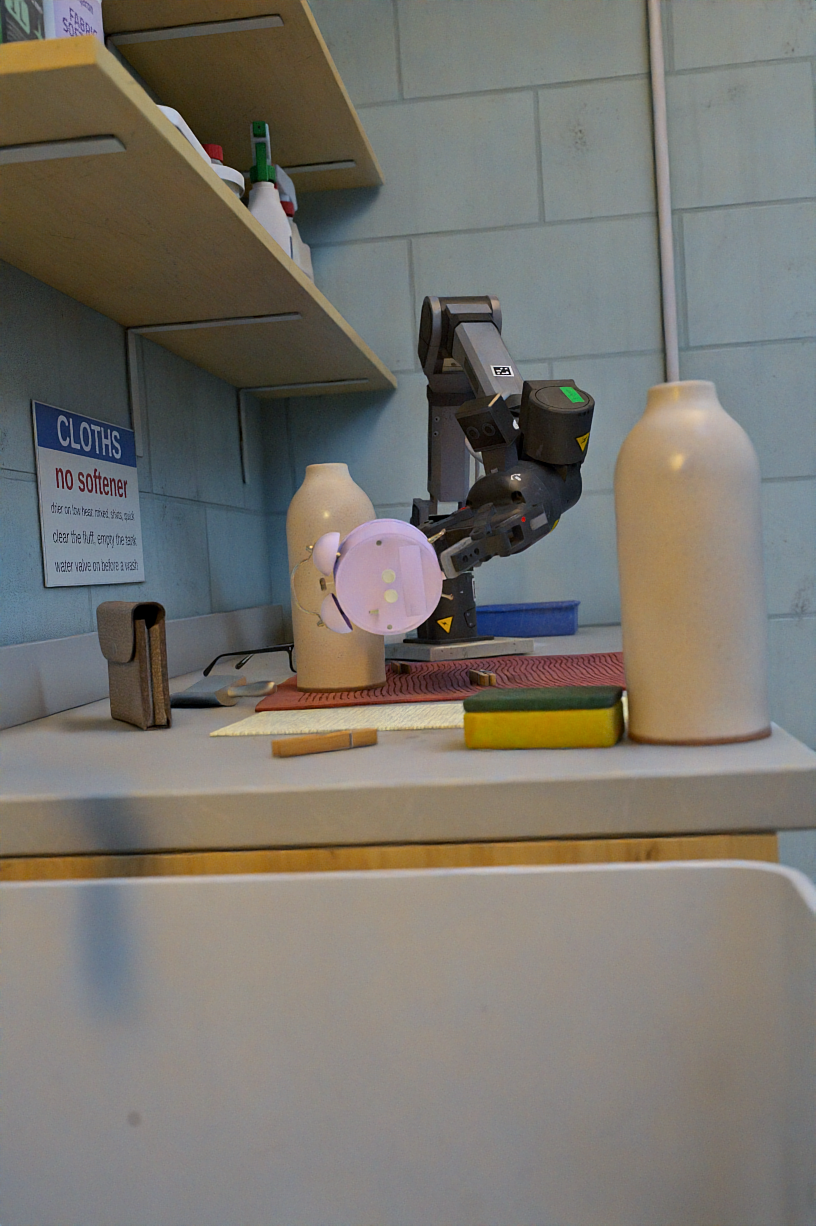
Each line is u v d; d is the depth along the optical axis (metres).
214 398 1.806
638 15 1.981
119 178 0.909
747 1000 0.597
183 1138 0.634
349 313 2.061
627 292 2.005
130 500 1.409
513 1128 0.613
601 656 1.390
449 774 0.676
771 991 0.588
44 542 1.167
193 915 0.635
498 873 0.616
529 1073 0.613
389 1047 0.621
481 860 0.663
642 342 2.006
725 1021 0.601
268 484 2.092
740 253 1.981
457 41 2.018
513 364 1.273
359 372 1.857
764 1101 0.591
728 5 1.964
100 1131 0.640
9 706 1.043
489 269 2.030
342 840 0.672
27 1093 0.645
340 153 1.865
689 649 0.719
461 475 1.488
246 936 0.631
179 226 1.040
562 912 0.611
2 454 1.096
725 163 1.977
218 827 0.680
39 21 0.862
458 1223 0.616
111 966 0.640
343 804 0.670
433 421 1.466
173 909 0.636
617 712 0.755
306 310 1.400
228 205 0.993
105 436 1.341
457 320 1.336
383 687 1.180
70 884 0.643
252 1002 0.630
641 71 1.985
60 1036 0.643
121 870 0.688
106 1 1.336
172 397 1.603
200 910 0.634
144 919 0.638
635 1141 0.606
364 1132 0.623
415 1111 0.620
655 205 1.993
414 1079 0.620
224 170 1.295
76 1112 0.641
